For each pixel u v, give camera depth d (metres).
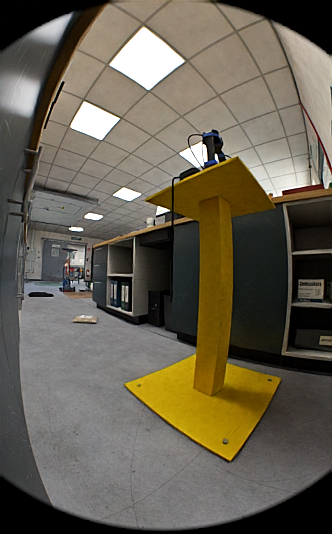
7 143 0.131
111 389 0.611
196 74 1.154
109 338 1.241
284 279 0.736
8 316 0.378
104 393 0.575
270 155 2.350
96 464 0.237
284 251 0.744
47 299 2.668
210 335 0.603
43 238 7.707
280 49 0.594
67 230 7.979
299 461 0.175
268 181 3.208
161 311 1.630
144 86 1.337
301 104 1.135
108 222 6.881
